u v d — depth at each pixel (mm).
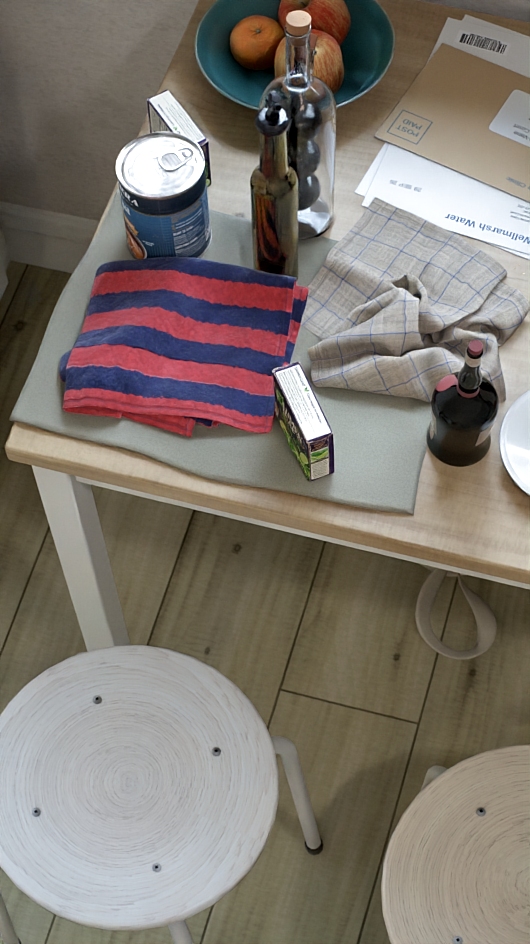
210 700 1847
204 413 1665
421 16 1954
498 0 1976
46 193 2555
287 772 1933
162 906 1732
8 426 2552
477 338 1689
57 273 2692
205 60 1873
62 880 1747
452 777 1799
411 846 1761
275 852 2221
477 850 1758
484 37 1933
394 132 1858
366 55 1894
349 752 2290
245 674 2349
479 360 1536
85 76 2298
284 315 1722
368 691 2334
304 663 2356
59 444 1672
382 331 1677
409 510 1627
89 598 1968
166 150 1709
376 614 2391
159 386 1682
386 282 1731
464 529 1620
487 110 1873
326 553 2440
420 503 1634
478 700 2324
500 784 1794
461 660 2354
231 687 1854
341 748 2293
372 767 2279
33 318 2650
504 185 1819
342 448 1663
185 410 1667
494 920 1719
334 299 1743
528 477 1628
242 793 1794
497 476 1648
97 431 1675
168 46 2202
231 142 1861
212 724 1833
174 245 1737
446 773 1802
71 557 1885
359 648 2366
